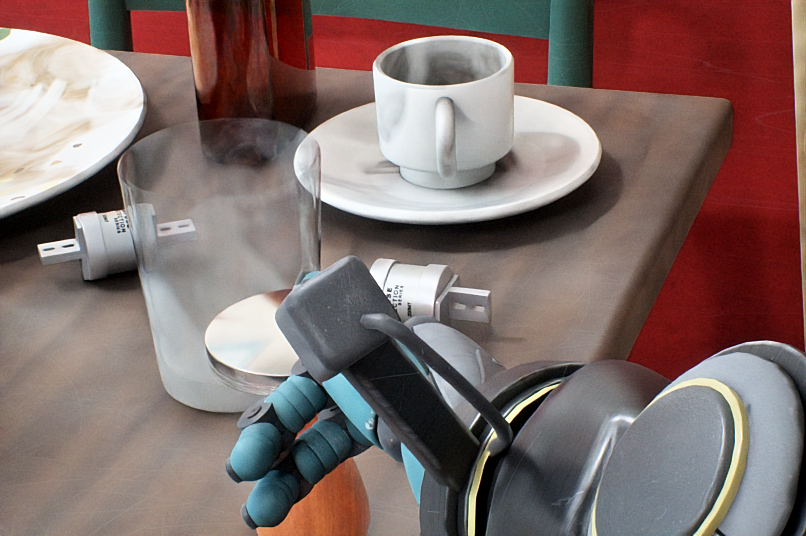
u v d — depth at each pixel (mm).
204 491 737
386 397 417
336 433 573
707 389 371
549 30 1428
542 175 938
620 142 990
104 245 874
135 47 1676
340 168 954
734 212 1548
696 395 372
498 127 923
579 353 810
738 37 1486
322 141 972
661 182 947
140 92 1020
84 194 971
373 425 504
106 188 976
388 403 419
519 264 881
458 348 515
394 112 919
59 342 842
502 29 1444
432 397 428
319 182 927
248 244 914
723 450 358
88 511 730
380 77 920
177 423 780
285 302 396
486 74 955
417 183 940
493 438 442
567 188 907
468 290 818
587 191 943
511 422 445
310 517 666
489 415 410
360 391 418
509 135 934
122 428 779
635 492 372
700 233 1566
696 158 971
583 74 1423
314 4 1498
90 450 766
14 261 911
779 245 1547
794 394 361
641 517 367
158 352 830
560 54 1419
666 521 360
